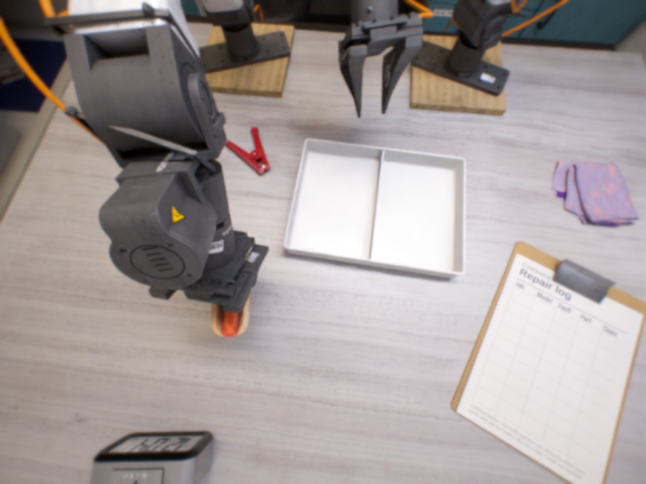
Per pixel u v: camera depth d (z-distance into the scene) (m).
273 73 0.573
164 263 0.178
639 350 0.421
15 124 1.121
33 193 0.518
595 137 0.534
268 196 0.508
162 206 0.160
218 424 0.401
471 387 0.405
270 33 0.593
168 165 0.190
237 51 0.553
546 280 0.450
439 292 0.451
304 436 0.394
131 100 0.169
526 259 0.461
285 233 0.486
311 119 0.558
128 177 0.181
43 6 0.158
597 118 0.547
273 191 0.511
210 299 0.272
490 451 0.385
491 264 0.464
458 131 0.543
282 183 0.516
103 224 0.154
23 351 0.435
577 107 0.556
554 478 0.375
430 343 0.429
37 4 1.182
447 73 0.552
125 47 0.180
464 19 0.453
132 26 0.164
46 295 0.461
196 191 0.193
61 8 1.186
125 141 0.188
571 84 0.573
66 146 0.548
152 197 0.159
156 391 0.415
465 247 0.473
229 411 0.405
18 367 0.428
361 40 0.363
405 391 0.409
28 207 0.510
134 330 0.442
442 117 0.554
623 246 0.469
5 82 1.180
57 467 0.388
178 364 0.426
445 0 1.037
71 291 0.462
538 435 0.386
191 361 0.427
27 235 0.493
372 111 0.561
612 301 0.437
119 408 0.409
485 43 0.462
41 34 1.271
